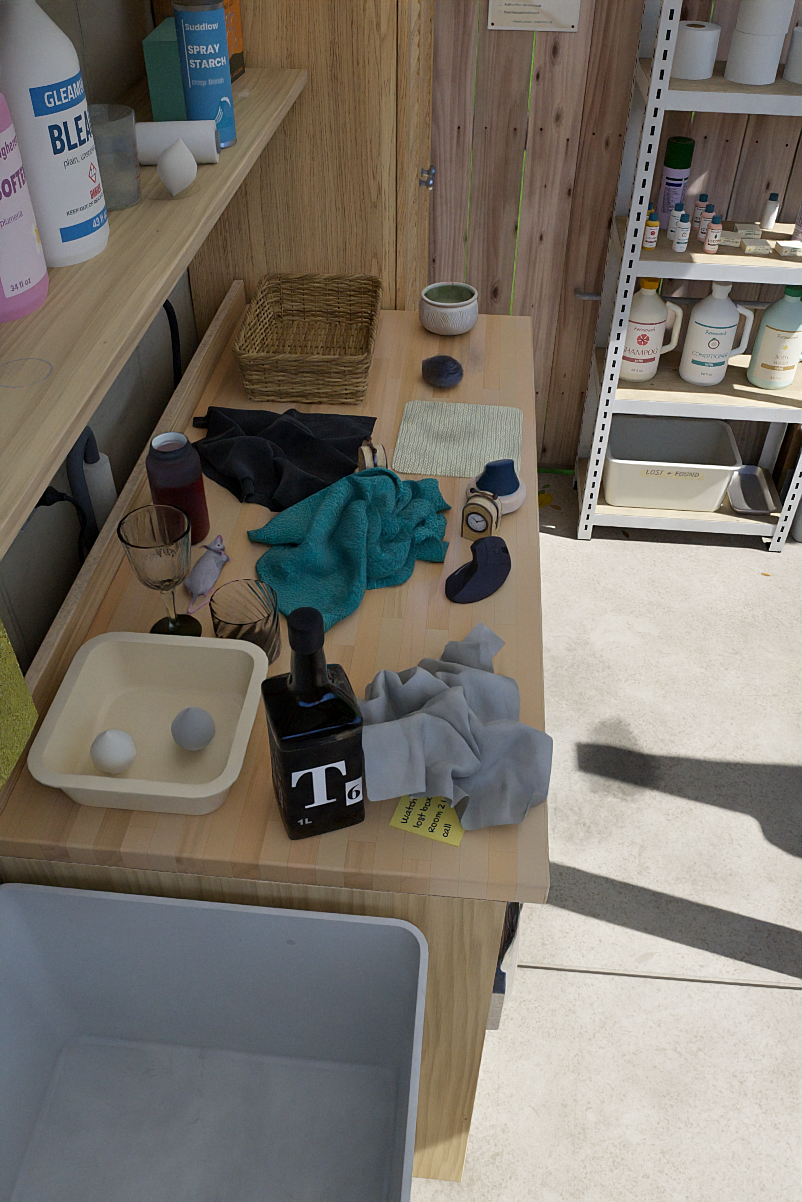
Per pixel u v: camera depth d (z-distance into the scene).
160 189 1.172
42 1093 1.109
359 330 1.831
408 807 1.013
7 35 0.860
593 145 2.430
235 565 1.314
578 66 2.312
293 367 1.577
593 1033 1.743
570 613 2.597
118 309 0.917
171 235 1.059
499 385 1.687
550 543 2.826
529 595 1.269
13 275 0.874
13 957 1.035
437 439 1.549
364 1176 1.058
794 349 2.478
